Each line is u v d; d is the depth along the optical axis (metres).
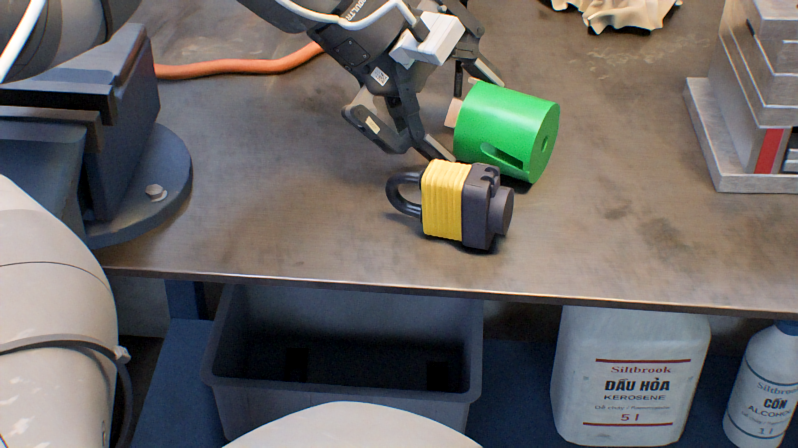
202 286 1.745
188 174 0.899
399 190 0.910
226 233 0.864
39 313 0.399
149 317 1.893
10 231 0.421
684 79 1.049
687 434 1.575
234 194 0.902
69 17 0.637
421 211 0.857
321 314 1.655
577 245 0.860
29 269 0.411
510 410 1.604
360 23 0.798
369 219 0.880
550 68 1.060
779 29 0.811
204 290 1.762
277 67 1.034
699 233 0.874
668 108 1.010
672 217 0.889
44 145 0.707
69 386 0.387
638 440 1.543
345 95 1.018
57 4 0.624
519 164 0.937
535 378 1.653
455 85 1.007
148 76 0.910
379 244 0.857
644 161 0.946
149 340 1.922
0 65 0.478
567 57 1.076
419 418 0.409
